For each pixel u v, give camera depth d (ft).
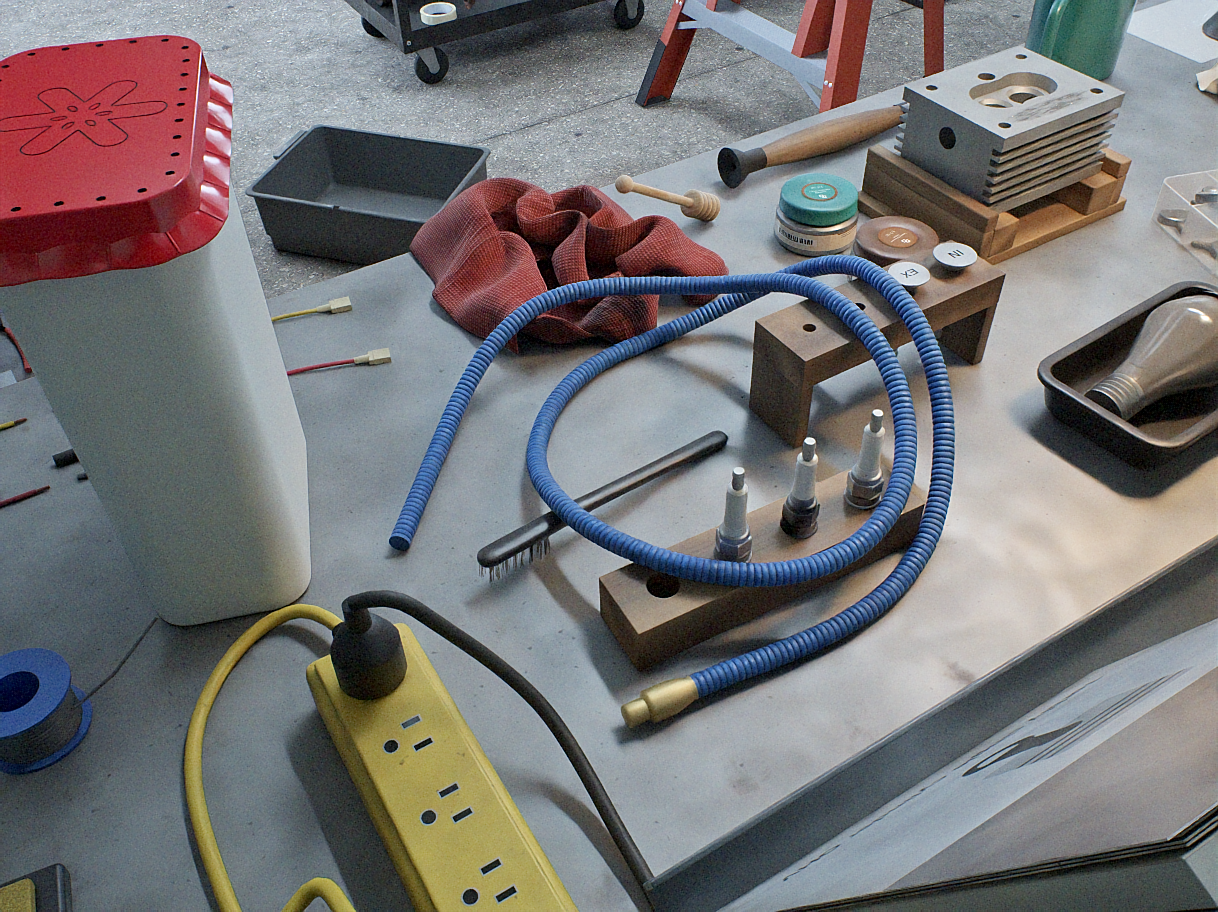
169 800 1.604
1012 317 2.383
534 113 9.568
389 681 1.564
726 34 8.586
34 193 1.320
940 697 1.691
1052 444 2.091
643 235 2.454
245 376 1.576
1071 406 2.072
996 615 1.801
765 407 2.135
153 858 1.540
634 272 2.395
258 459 1.648
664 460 2.034
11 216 1.283
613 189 2.829
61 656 1.676
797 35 7.962
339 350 2.370
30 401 2.274
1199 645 1.221
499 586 1.877
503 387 2.263
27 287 1.357
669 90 9.603
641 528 1.965
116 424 1.522
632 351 2.299
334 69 10.328
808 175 2.611
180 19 11.281
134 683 1.755
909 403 1.904
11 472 2.121
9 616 1.863
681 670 1.740
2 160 1.382
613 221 2.469
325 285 2.551
